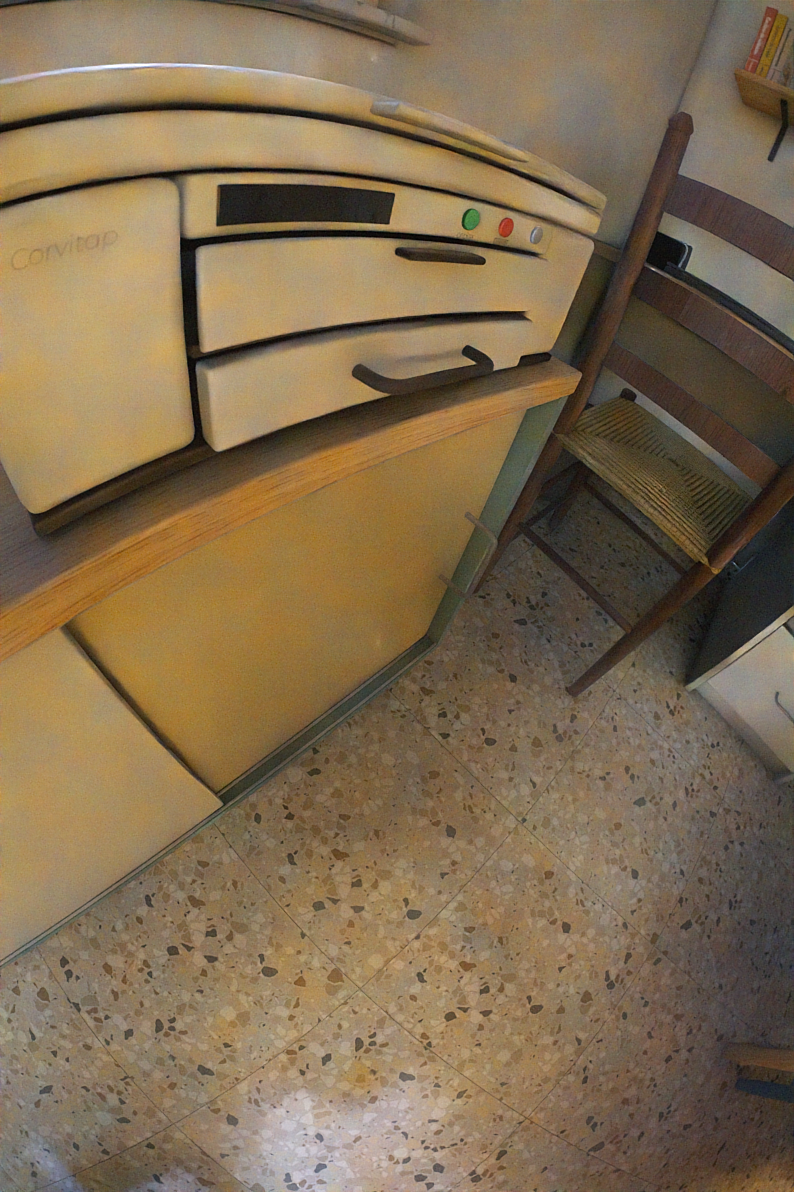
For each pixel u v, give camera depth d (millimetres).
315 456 209
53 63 106
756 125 449
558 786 763
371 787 704
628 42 336
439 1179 299
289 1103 365
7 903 261
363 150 117
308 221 129
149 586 224
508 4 235
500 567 1069
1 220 59
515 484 491
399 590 530
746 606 932
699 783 812
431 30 254
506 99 400
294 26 194
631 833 724
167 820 434
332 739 741
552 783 765
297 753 623
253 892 563
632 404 830
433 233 171
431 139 131
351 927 561
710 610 1168
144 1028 388
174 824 461
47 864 282
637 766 815
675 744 863
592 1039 476
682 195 302
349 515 331
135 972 439
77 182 69
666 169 289
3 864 226
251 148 93
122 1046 357
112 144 65
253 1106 350
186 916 515
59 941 426
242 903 549
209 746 435
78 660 187
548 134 500
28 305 83
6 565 136
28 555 141
